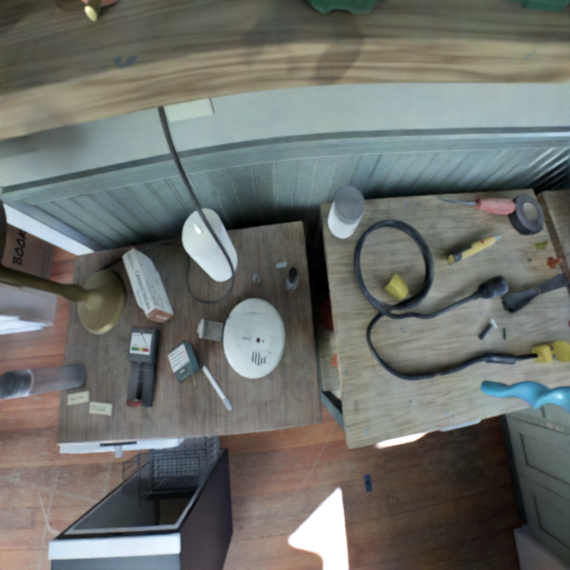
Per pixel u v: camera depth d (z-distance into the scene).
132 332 0.413
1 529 1.003
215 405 0.407
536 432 0.868
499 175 0.466
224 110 0.284
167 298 0.447
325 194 0.485
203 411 0.405
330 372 0.652
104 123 0.269
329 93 0.280
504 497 1.032
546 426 0.841
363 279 0.404
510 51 0.096
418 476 1.064
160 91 0.099
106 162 0.324
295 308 0.445
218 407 0.406
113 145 0.301
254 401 0.409
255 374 0.389
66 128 0.264
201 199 0.446
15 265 1.100
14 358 1.191
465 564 0.973
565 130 0.346
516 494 1.021
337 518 1.030
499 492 1.038
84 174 0.327
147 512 0.912
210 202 0.460
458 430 1.106
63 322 1.237
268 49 0.091
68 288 0.357
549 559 0.807
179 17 0.095
